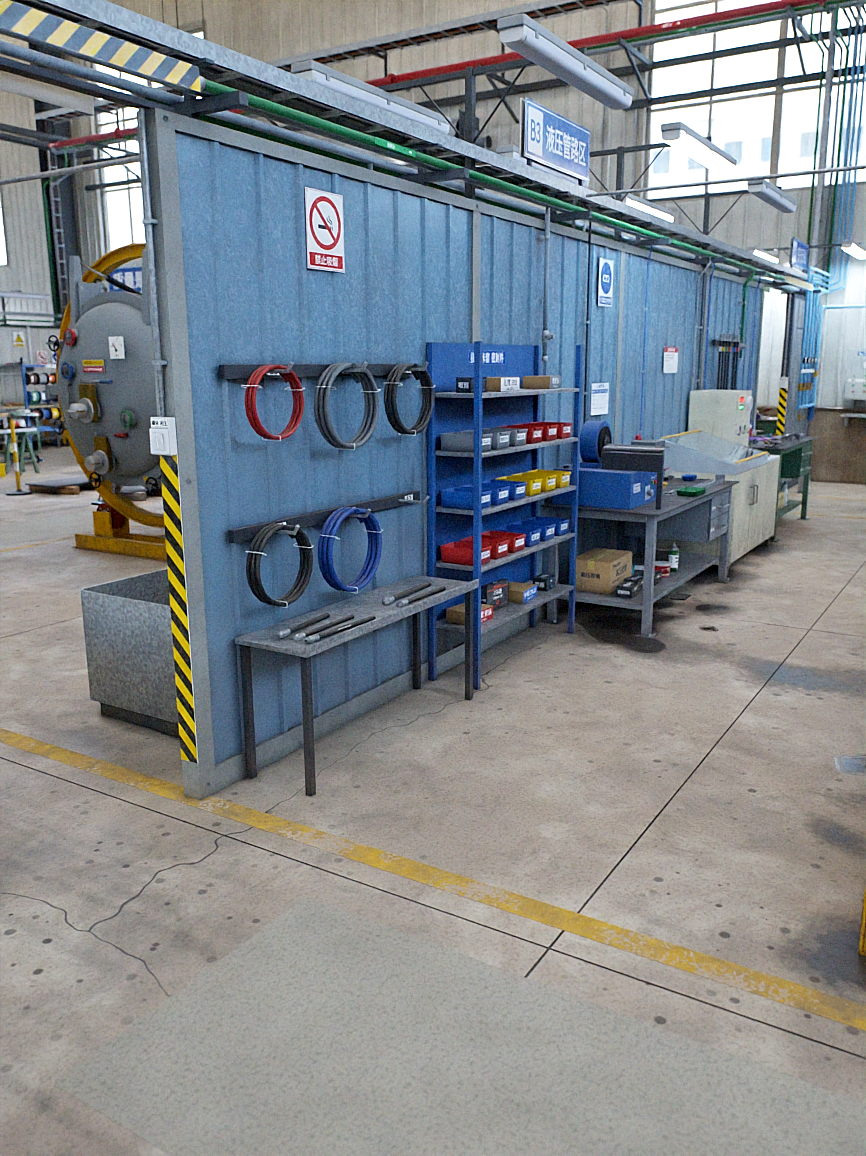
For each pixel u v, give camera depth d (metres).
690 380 8.068
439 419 4.631
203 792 3.520
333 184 3.775
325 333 3.851
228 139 3.256
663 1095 2.088
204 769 3.509
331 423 3.736
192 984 2.471
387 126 3.957
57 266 19.094
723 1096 2.085
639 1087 2.112
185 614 3.354
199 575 3.374
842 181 11.947
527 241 5.262
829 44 11.588
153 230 3.083
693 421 8.079
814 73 11.902
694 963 2.546
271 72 3.343
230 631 3.573
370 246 4.018
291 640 3.535
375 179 3.988
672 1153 1.935
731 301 8.855
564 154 5.552
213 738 3.560
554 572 5.829
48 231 18.752
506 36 3.839
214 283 3.302
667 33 11.893
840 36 11.144
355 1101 2.076
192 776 3.513
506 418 5.232
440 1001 2.400
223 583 3.511
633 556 6.972
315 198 3.679
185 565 3.311
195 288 3.231
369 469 4.222
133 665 4.078
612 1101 2.072
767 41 12.112
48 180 19.337
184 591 3.334
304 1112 2.046
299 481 3.818
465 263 4.724
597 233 6.439
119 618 4.066
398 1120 2.023
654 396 7.346
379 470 4.290
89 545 8.292
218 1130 1.999
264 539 3.490
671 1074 2.150
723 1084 2.119
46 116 17.916
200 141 3.175
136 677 4.083
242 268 3.410
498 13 12.871
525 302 5.325
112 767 3.807
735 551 7.227
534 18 12.975
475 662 4.662
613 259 6.345
